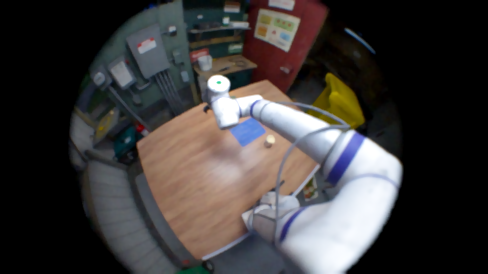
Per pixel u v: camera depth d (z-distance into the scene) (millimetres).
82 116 479
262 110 374
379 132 1250
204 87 1157
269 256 1187
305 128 225
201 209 743
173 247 1109
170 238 1174
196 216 715
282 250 75
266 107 362
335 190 1405
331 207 87
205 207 753
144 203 1332
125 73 655
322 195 1664
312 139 206
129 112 1169
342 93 938
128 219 869
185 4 449
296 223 127
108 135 1130
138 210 1210
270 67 1484
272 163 941
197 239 635
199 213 728
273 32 962
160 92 1344
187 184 806
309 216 114
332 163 151
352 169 113
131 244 592
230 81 1619
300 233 80
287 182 884
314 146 201
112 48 325
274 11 666
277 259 1154
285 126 279
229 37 1225
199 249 598
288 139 286
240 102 474
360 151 107
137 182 1448
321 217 83
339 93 970
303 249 53
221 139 984
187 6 489
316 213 106
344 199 79
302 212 145
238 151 956
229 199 796
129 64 611
